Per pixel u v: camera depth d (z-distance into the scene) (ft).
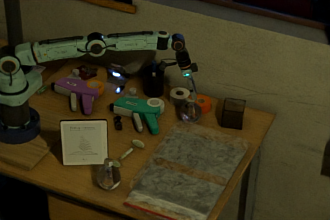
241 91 9.433
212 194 8.091
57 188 8.182
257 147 8.835
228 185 8.263
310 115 9.188
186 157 8.569
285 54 8.883
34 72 8.753
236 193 10.376
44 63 10.104
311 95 9.031
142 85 9.763
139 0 9.352
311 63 8.798
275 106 9.336
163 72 9.518
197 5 9.251
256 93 9.353
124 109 9.159
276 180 9.955
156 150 8.436
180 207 7.916
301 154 9.557
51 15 10.080
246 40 9.008
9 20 8.347
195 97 8.689
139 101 9.266
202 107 9.236
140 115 9.141
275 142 9.631
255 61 9.111
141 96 9.567
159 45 8.361
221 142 8.861
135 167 8.470
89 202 8.257
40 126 8.839
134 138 8.885
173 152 8.641
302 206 10.003
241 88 9.409
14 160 8.428
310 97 9.051
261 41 8.927
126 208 7.941
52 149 8.689
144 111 9.107
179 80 9.753
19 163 8.392
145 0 9.323
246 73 9.259
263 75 9.169
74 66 10.085
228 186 8.250
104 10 9.663
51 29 10.211
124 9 9.447
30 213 11.860
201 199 8.024
